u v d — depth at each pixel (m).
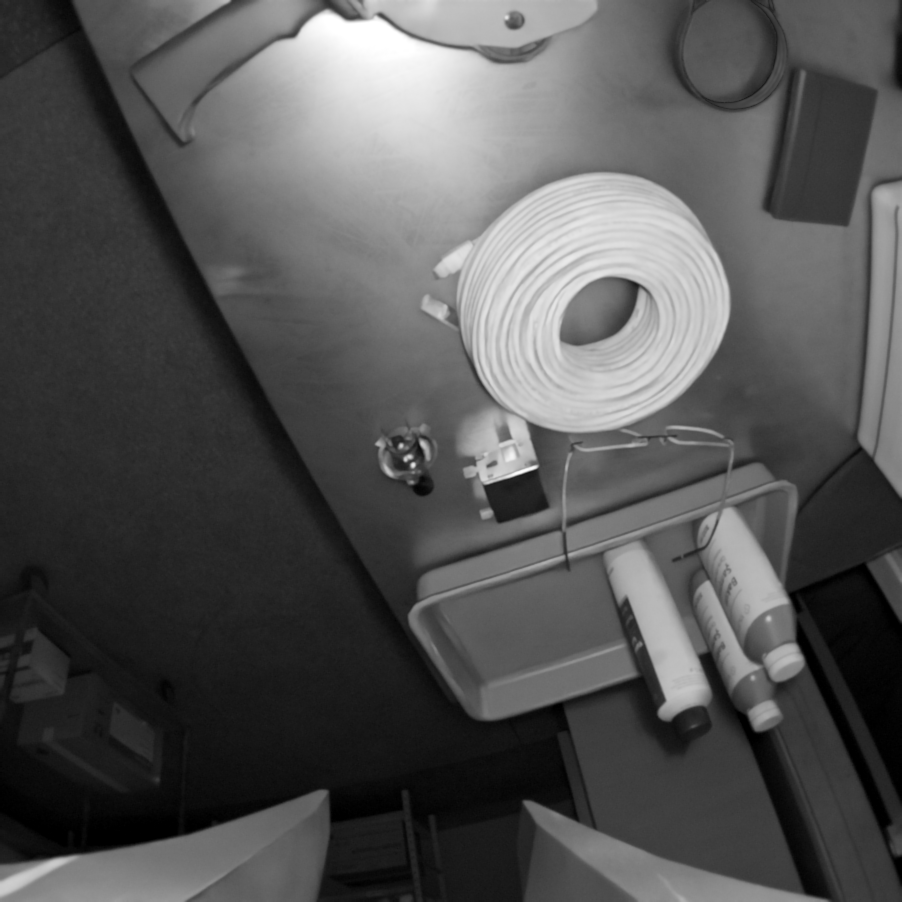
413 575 0.614
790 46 0.348
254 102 0.340
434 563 0.607
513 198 0.403
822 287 0.473
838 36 0.342
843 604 2.569
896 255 0.421
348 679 2.298
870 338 0.503
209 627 2.016
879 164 0.407
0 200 1.097
